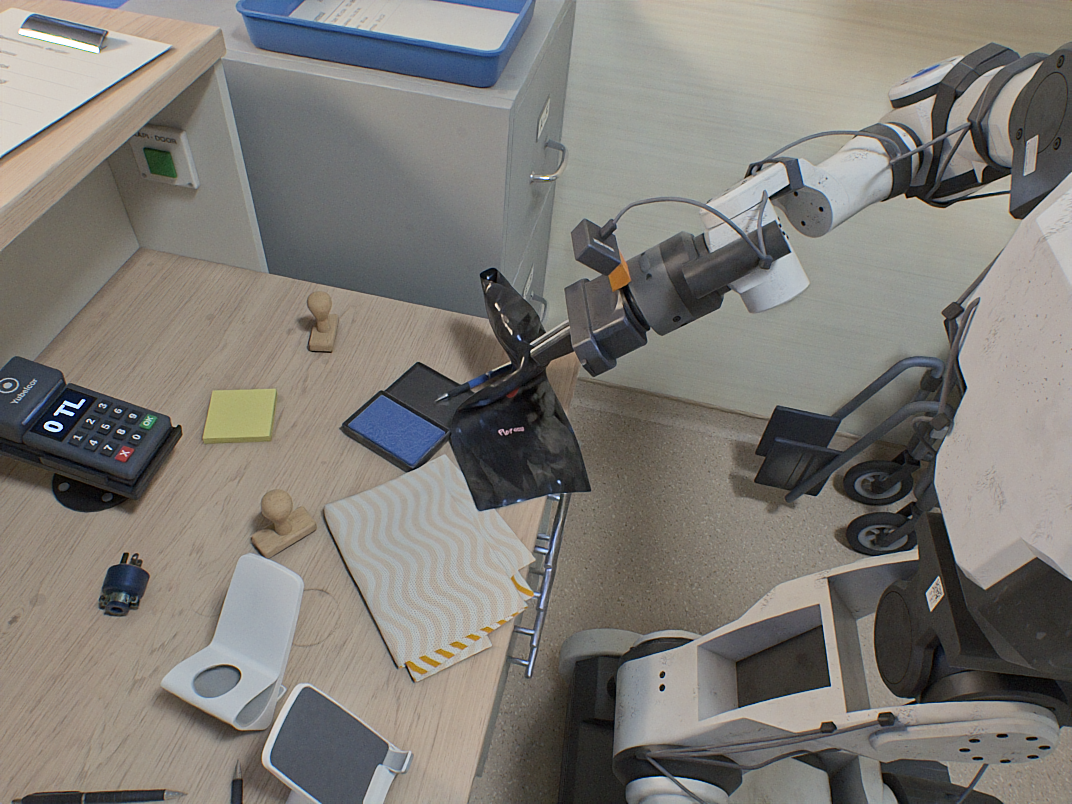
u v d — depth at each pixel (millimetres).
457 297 1157
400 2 1090
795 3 1225
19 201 647
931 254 1485
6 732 684
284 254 1173
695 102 1376
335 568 814
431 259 1116
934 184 815
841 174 773
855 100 1311
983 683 624
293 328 1047
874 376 1730
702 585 1668
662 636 929
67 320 1025
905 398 1756
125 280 1088
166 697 714
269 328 1044
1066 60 536
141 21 874
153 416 813
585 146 1485
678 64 1335
